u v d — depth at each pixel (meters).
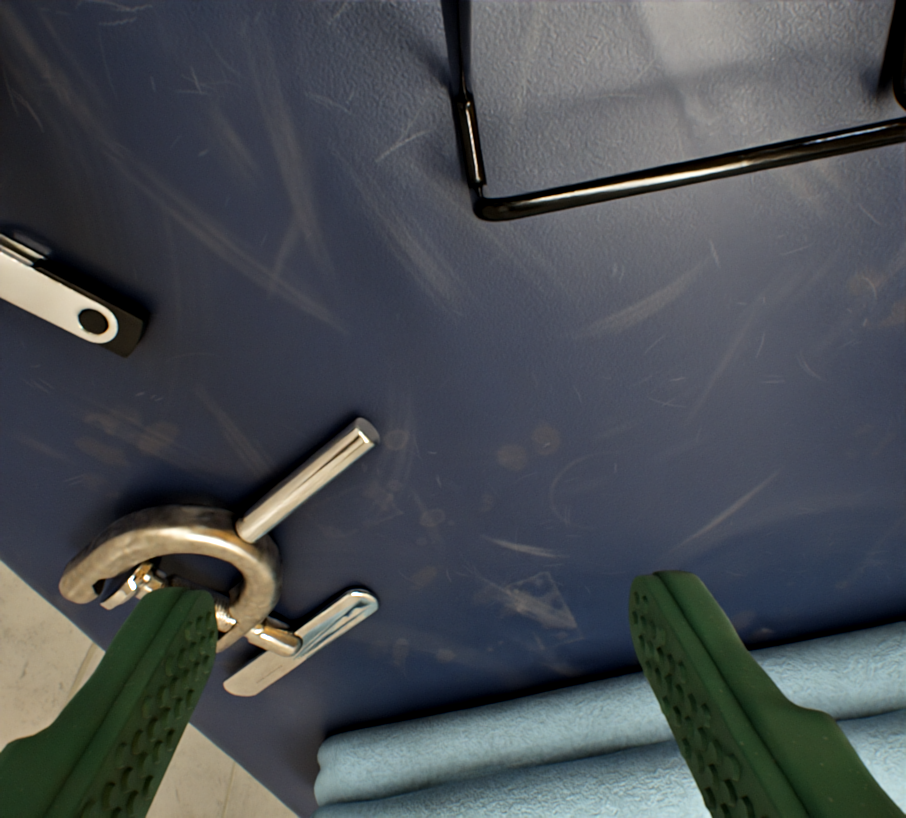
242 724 0.393
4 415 0.253
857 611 0.341
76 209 0.205
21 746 0.080
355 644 0.345
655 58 0.185
